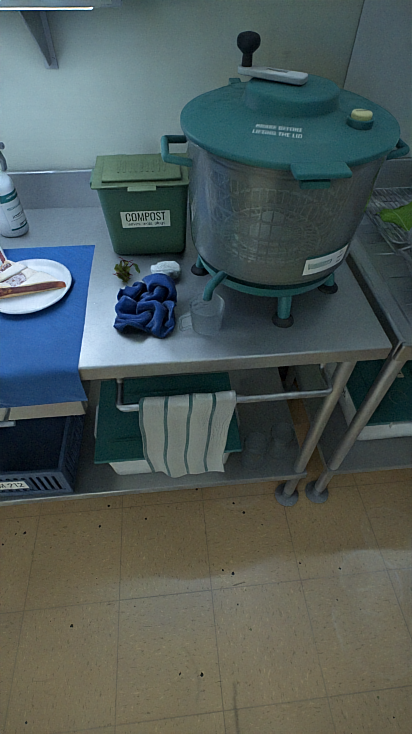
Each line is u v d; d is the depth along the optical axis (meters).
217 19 0.841
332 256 0.712
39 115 0.945
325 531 1.424
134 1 0.806
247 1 0.824
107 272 0.925
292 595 1.293
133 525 1.430
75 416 1.314
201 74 0.914
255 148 0.561
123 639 1.212
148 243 0.944
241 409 1.470
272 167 0.555
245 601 1.281
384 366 0.922
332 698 1.129
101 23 0.827
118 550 1.375
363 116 0.580
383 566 1.352
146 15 0.825
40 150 1.005
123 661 1.177
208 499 1.494
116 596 1.285
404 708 1.117
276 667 1.172
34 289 0.857
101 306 0.850
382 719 1.101
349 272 0.936
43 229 1.039
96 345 0.777
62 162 1.032
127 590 1.297
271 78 0.623
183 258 0.964
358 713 1.109
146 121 0.978
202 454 0.950
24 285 0.842
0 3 0.613
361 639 1.219
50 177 1.045
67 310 0.839
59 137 0.986
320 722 1.096
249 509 1.471
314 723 1.094
